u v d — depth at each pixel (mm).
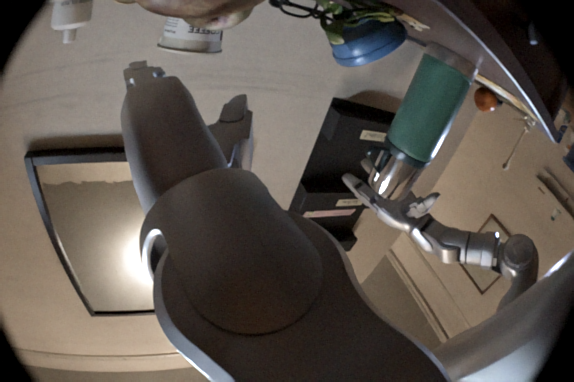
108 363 1124
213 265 63
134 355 1111
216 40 286
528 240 297
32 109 313
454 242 404
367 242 1047
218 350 54
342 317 61
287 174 655
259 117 525
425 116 294
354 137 584
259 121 532
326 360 52
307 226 83
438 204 2287
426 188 948
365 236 1006
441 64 256
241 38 403
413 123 308
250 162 151
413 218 479
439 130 298
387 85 571
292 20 407
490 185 1782
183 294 64
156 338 1035
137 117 100
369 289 2440
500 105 1094
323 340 56
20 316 626
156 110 103
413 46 513
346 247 908
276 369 51
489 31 119
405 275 2637
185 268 65
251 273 61
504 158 1642
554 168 1223
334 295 66
